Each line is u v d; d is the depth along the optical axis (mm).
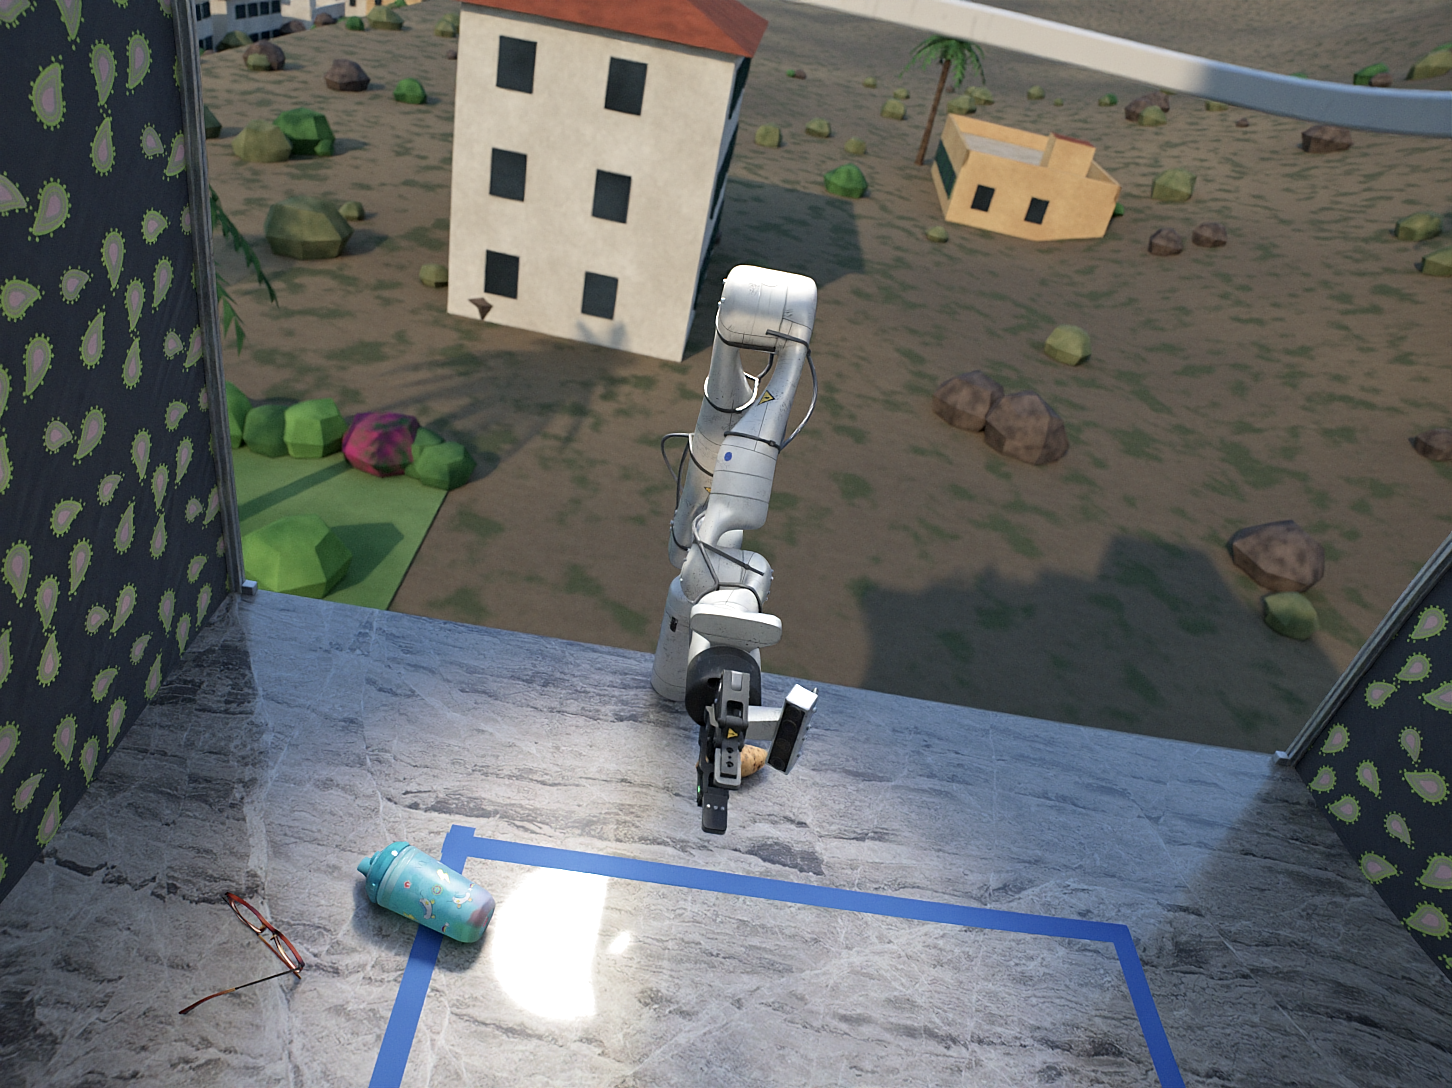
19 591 981
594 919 1167
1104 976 1220
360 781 1278
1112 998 1193
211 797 1212
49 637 1050
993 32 431
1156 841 1441
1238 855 1443
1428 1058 1217
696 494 1267
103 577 1148
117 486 1146
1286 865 1441
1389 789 1434
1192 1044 1155
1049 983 1199
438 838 1225
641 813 1315
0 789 1003
